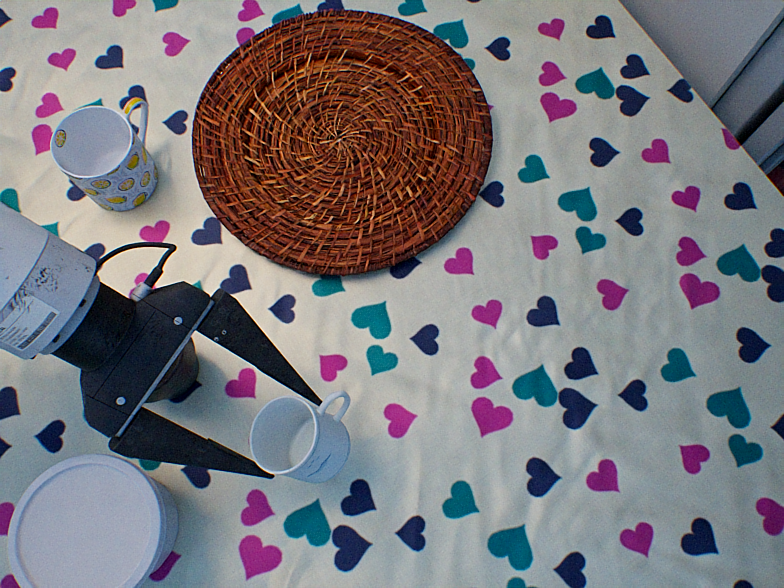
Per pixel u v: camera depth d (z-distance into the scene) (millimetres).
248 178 744
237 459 549
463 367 697
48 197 755
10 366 699
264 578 638
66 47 813
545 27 818
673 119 780
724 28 861
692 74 953
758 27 815
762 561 641
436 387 691
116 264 731
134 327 477
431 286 722
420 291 721
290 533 650
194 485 663
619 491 660
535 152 769
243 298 719
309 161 761
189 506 658
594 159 766
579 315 712
